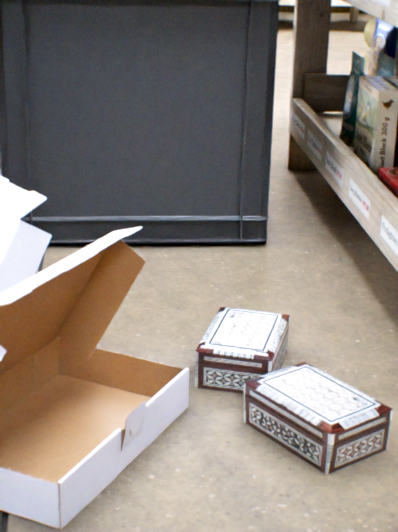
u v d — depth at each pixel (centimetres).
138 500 88.4
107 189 147.4
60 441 97.1
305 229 159.7
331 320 126.3
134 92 142.6
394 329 124.1
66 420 100.9
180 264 143.7
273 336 110.0
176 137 145.4
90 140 144.6
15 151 144.3
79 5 137.7
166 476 92.1
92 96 142.3
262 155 147.4
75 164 145.6
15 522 85.0
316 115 174.5
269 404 97.8
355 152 159.1
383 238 128.4
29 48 139.3
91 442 97.1
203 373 107.6
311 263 145.3
